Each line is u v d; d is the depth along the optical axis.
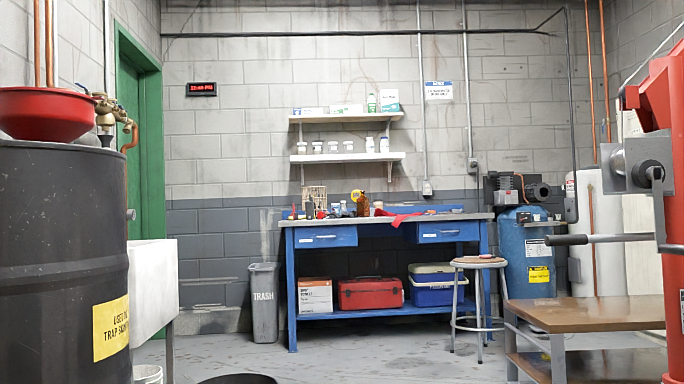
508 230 3.865
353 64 4.218
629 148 1.457
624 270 3.737
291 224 3.426
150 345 3.761
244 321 4.066
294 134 4.158
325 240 3.467
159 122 4.006
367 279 3.903
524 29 4.293
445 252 4.205
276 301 3.714
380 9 4.253
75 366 1.120
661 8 3.686
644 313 2.233
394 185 4.198
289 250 3.457
